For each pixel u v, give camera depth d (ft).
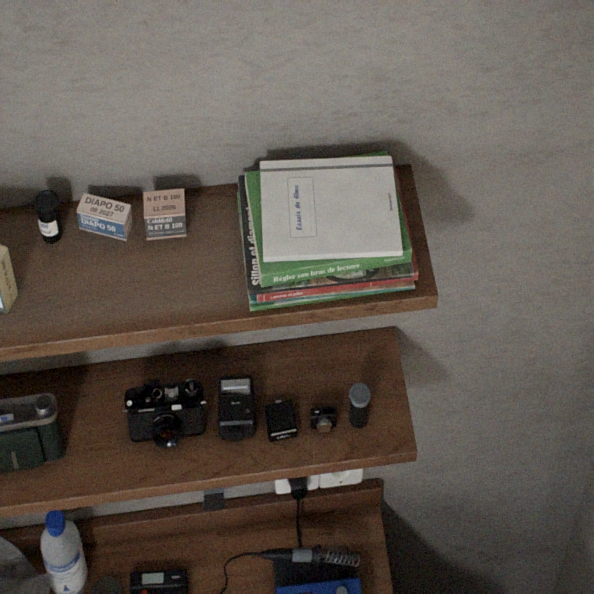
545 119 5.213
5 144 4.853
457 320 6.077
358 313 4.854
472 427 6.758
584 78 5.084
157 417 5.481
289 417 5.644
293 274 4.725
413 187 5.187
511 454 7.012
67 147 4.913
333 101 4.960
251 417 5.563
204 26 4.605
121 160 5.005
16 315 4.765
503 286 5.948
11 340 4.696
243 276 4.895
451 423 6.699
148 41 4.613
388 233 4.785
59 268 4.903
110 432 5.645
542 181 5.476
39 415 5.328
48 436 5.407
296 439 5.640
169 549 6.862
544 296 6.051
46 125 4.818
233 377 5.686
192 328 4.762
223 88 4.826
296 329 5.932
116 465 5.546
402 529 7.409
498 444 6.918
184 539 6.899
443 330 6.115
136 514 6.797
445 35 4.813
